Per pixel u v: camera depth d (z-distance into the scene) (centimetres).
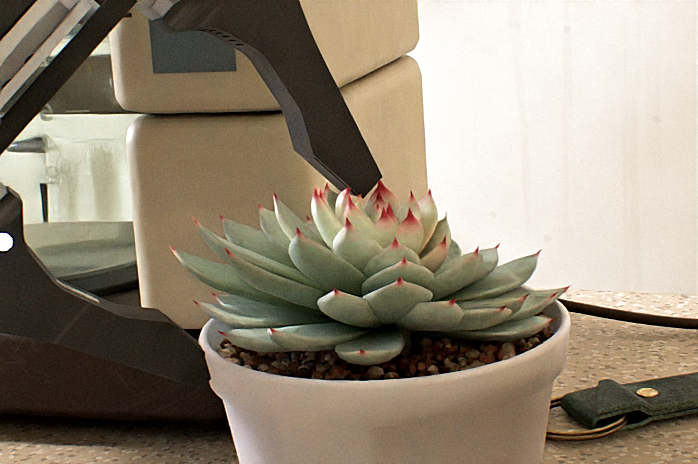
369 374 37.9
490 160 199.6
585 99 192.6
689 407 49.6
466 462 37.8
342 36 50.9
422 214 41.9
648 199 192.2
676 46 186.4
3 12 36.1
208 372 39.8
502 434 38.2
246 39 39.3
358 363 37.0
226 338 38.7
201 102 47.6
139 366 39.3
